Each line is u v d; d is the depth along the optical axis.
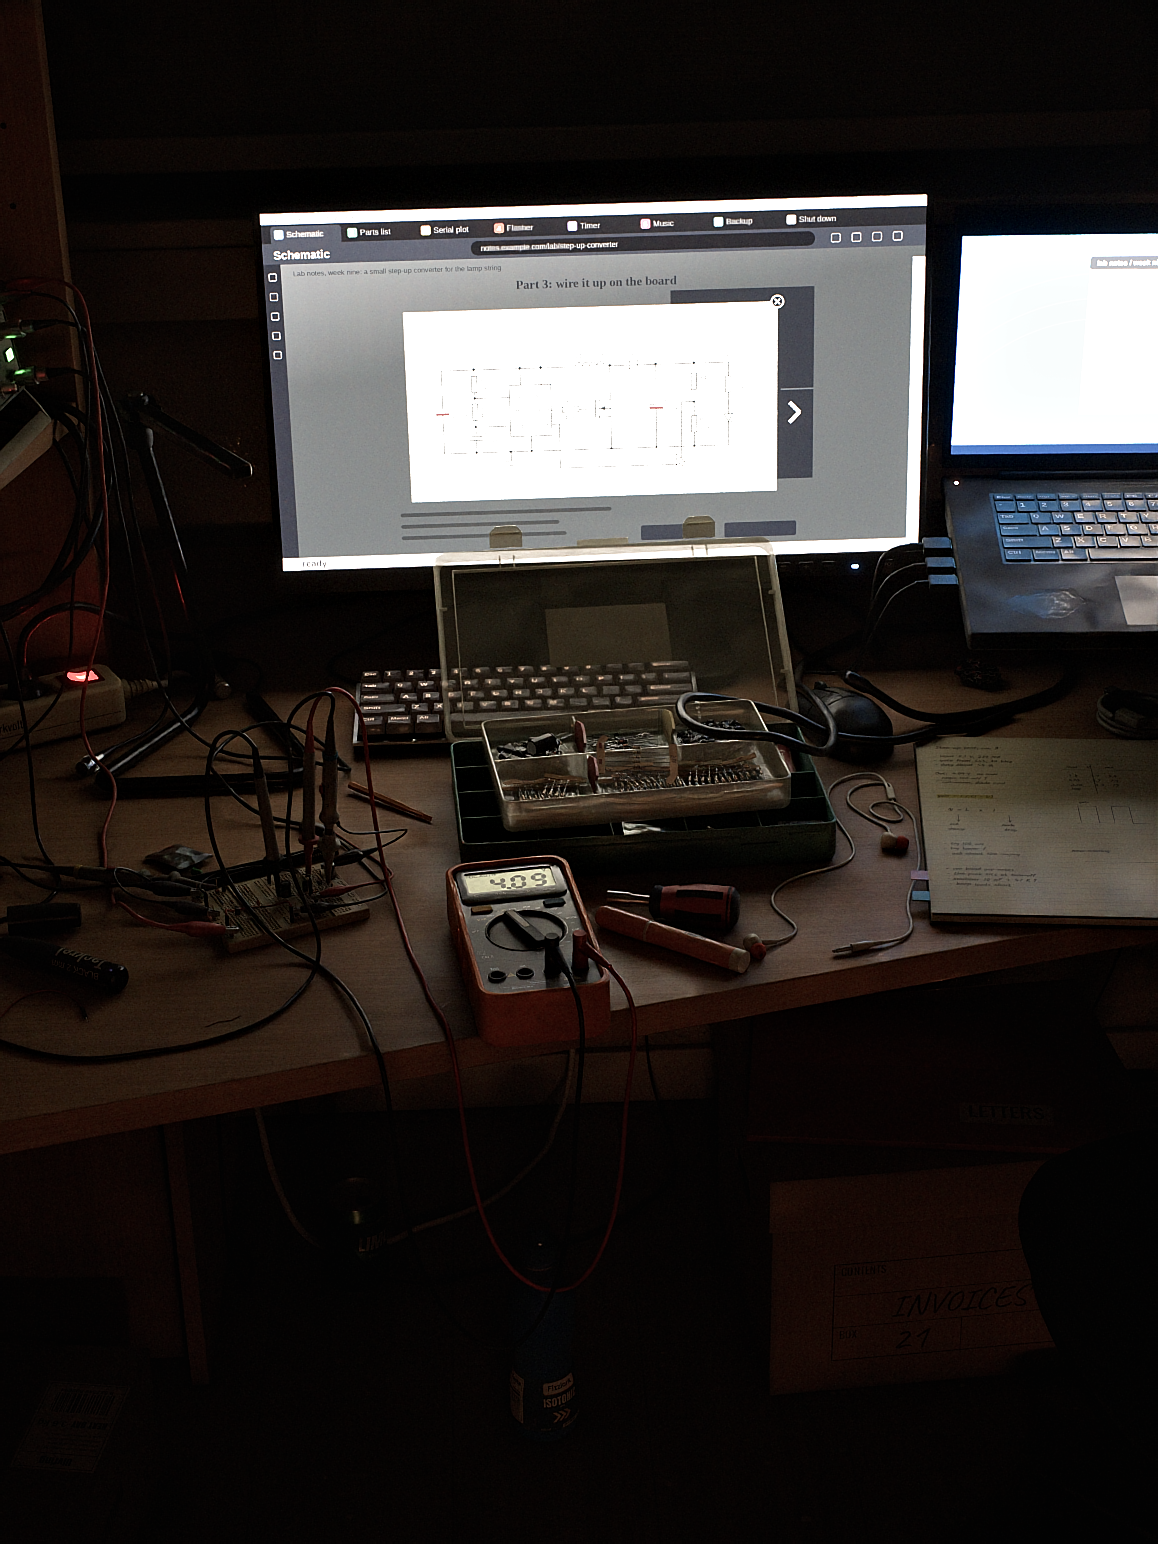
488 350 2.110
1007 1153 2.382
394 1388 2.487
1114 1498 2.182
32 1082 1.651
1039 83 2.405
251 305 2.458
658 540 2.174
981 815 1.946
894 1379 2.474
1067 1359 1.865
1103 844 1.899
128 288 2.446
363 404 2.122
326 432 2.130
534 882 1.803
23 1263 2.471
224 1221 2.514
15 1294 2.487
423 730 2.080
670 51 2.377
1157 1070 2.943
